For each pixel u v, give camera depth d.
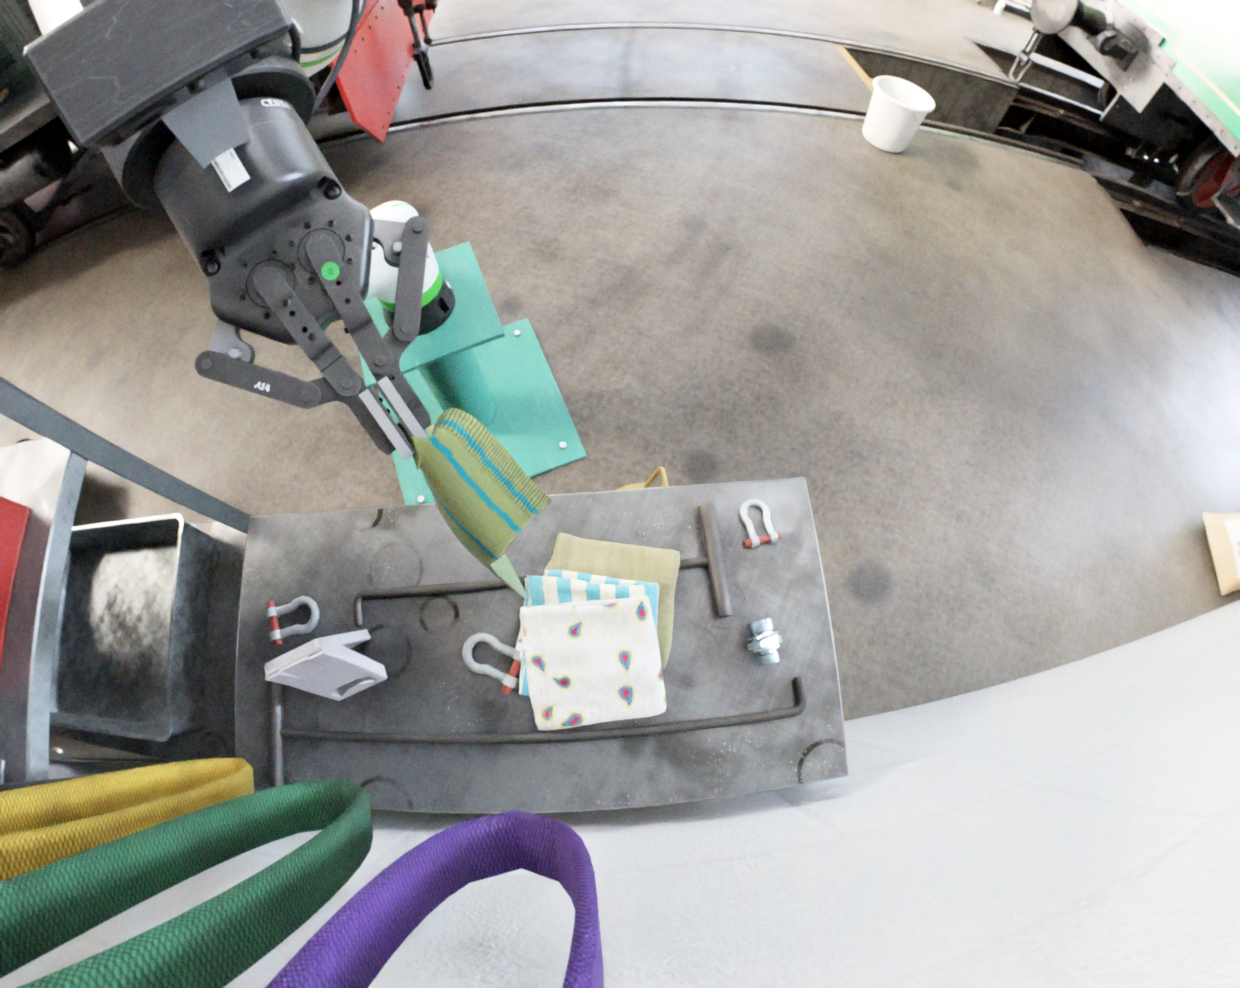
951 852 0.335
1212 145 1.541
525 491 0.283
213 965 0.136
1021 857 0.284
